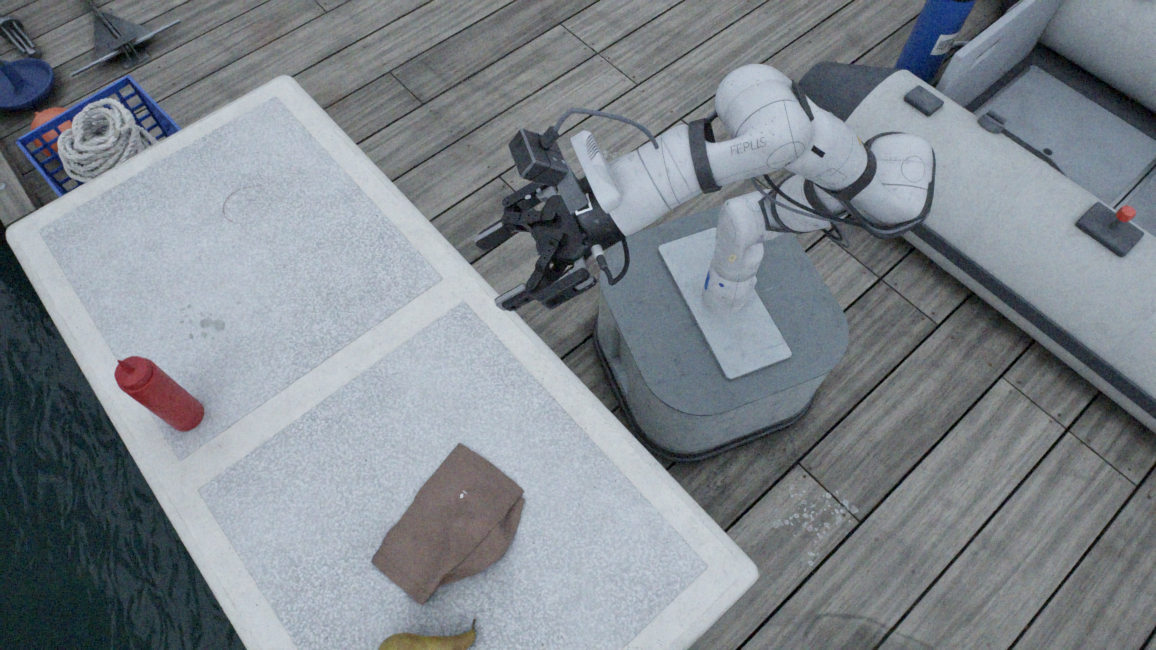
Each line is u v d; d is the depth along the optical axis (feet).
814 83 6.549
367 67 7.835
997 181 5.674
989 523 5.492
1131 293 5.238
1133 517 5.500
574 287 2.476
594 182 2.259
